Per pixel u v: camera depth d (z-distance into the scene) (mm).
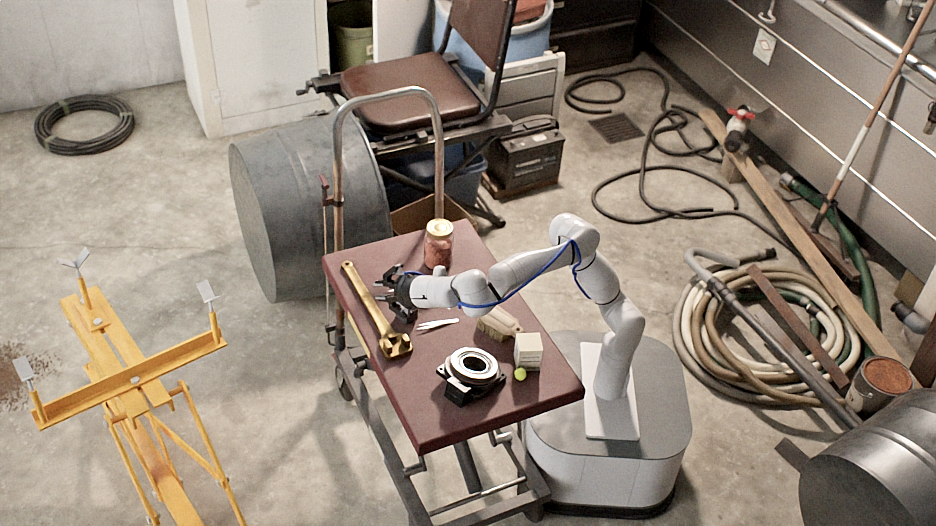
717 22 4137
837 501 2507
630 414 2711
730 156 4041
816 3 3611
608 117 4387
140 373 2494
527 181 3885
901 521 2270
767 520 2839
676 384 2818
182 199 3779
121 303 3342
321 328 3309
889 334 3448
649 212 3888
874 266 3720
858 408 3077
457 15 3579
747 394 3156
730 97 4182
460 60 3857
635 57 4802
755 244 3777
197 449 2909
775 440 3062
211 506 2766
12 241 3544
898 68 3277
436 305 2165
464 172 3620
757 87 4005
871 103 3463
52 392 3038
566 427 2677
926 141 3282
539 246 3694
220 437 2947
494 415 2274
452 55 3820
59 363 3127
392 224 3407
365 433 2990
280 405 3052
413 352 2407
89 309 2646
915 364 3220
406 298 2211
